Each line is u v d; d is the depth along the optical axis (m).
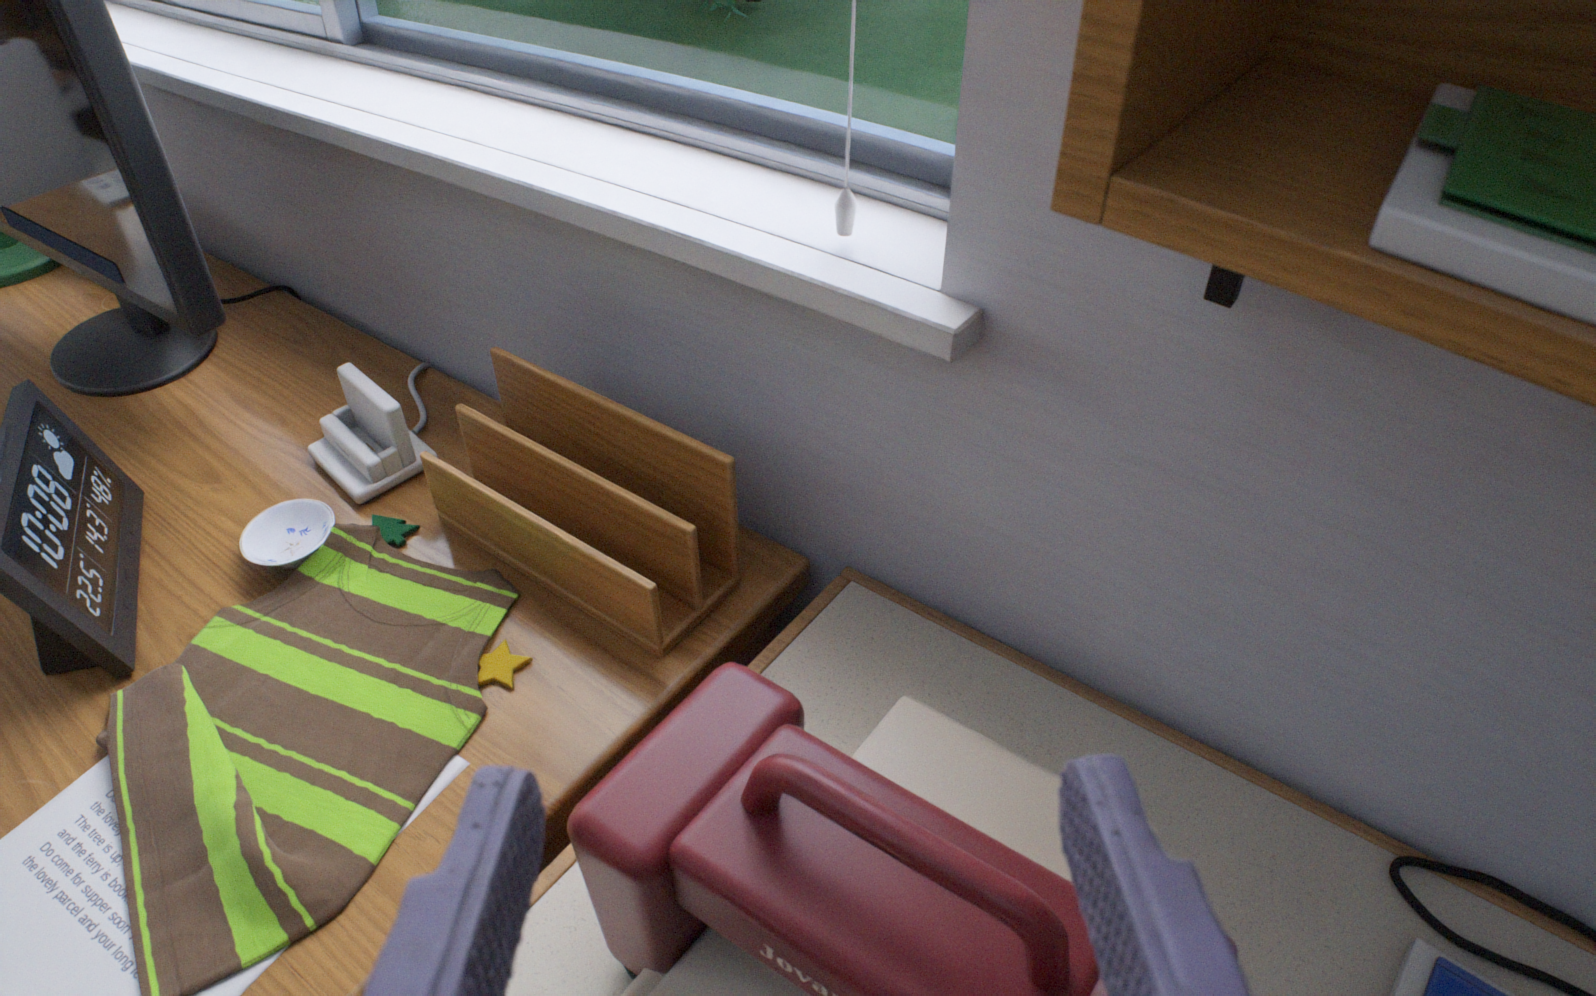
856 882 0.395
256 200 1.005
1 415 0.875
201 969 0.498
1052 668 0.673
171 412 0.881
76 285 1.068
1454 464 0.443
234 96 0.841
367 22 0.910
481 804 0.186
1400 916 0.537
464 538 0.764
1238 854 0.569
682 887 0.412
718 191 0.661
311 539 0.744
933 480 0.659
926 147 0.655
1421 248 0.230
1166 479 0.551
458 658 0.668
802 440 0.712
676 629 0.687
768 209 0.641
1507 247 0.218
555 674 0.669
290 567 0.732
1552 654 0.463
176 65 0.914
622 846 0.404
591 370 0.814
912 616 0.705
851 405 0.663
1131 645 0.638
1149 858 0.174
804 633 0.691
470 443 0.758
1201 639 0.601
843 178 0.664
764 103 0.712
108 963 0.500
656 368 0.762
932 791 0.529
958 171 0.515
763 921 0.385
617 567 0.647
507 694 0.655
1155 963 0.154
